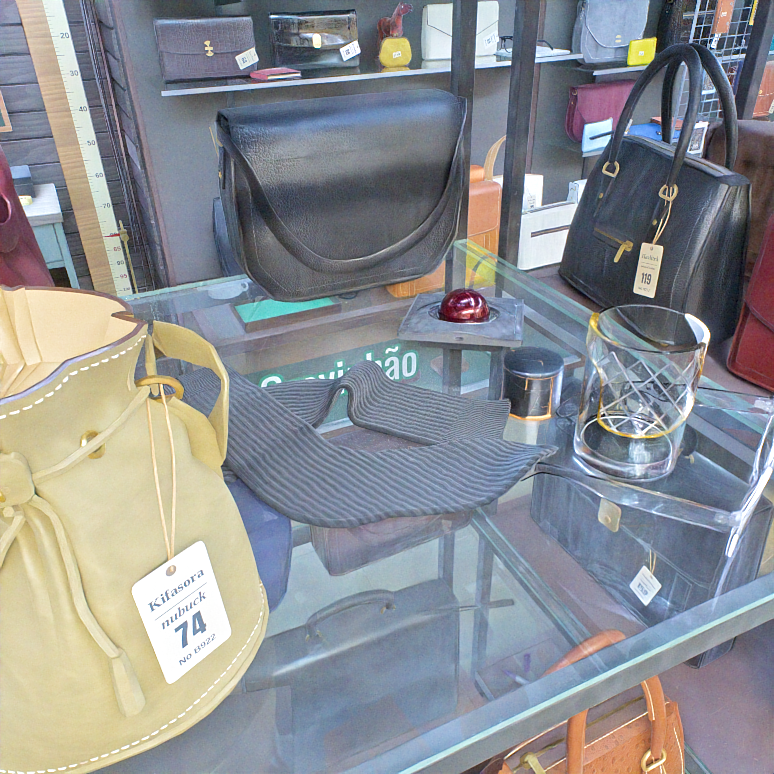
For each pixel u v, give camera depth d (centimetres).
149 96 202.1
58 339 31.5
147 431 30.1
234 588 34.2
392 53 205.1
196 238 226.8
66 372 24.6
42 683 28.1
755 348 73.4
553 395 55.8
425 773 33.7
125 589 28.0
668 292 78.5
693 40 253.2
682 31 249.3
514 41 84.6
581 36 235.6
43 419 24.7
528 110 88.0
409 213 75.0
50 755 29.7
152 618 28.7
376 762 33.6
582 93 244.8
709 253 76.1
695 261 76.4
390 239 75.2
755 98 103.4
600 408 48.3
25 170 212.2
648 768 61.5
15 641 28.1
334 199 70.3
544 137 265.9
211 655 33.4
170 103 205.2
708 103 292.8
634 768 61.7
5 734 29.9
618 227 85.8
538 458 47.1
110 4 188.6
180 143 211.4
